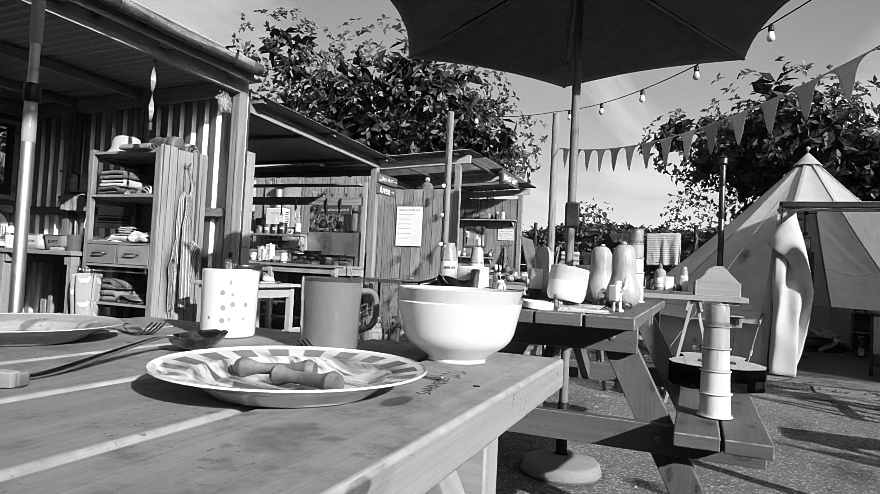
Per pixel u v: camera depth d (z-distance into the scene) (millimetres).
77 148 5255
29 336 646
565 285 2174
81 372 537
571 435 1994
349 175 6795
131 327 823
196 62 4150
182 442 348
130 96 4932
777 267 5877
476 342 666
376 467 326
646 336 3096
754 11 2612
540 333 2051
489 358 751
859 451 3236
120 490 273
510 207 10327
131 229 4591
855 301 8665
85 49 4145
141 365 585
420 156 7830
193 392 479
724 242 7281
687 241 11167
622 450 3032
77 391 463
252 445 349
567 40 3286
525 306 1872
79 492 268
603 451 2998
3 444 329
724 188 6672
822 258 8503
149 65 4428
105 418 391
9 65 4473
